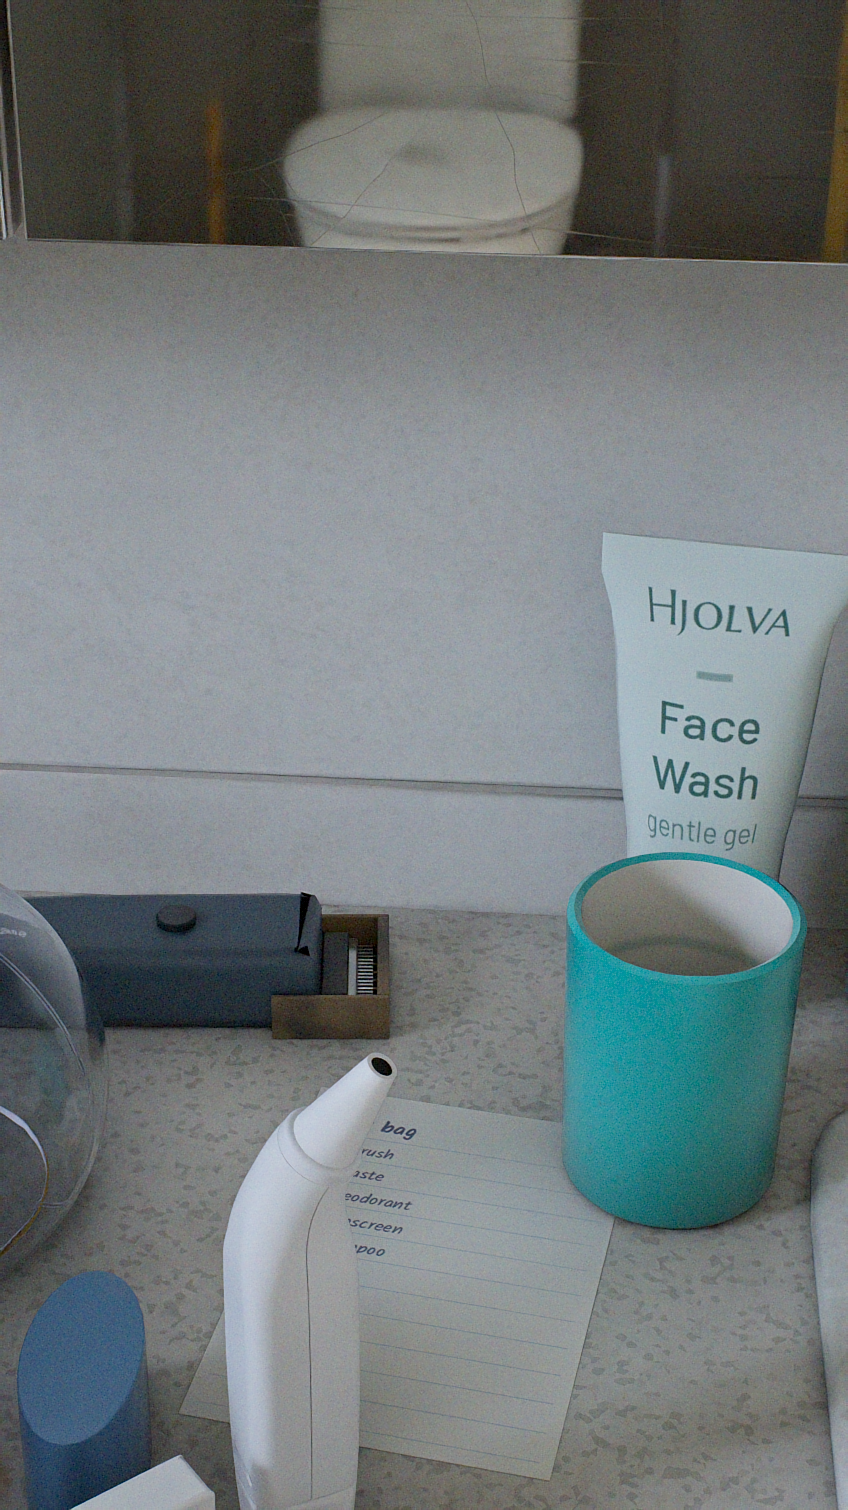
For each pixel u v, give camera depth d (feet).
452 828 2.774
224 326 2.498
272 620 2.660
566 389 2.504
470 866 2.797
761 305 2.446
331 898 2.833
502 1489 2.058
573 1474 2.074
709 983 2.186
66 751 2.761
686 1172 2.297
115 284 2.485
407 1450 2.094
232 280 2.473
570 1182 2.403
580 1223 2.350
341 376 2.515
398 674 2.681
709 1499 2.051
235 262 2.464
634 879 2.366
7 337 2.521
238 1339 1.863
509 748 2.717
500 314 2.470
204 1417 2.126
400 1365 2.182
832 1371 2.154
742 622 2.430
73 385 2.542
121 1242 2.323
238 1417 1.914
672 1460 2.088
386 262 2.452
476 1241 2.326
